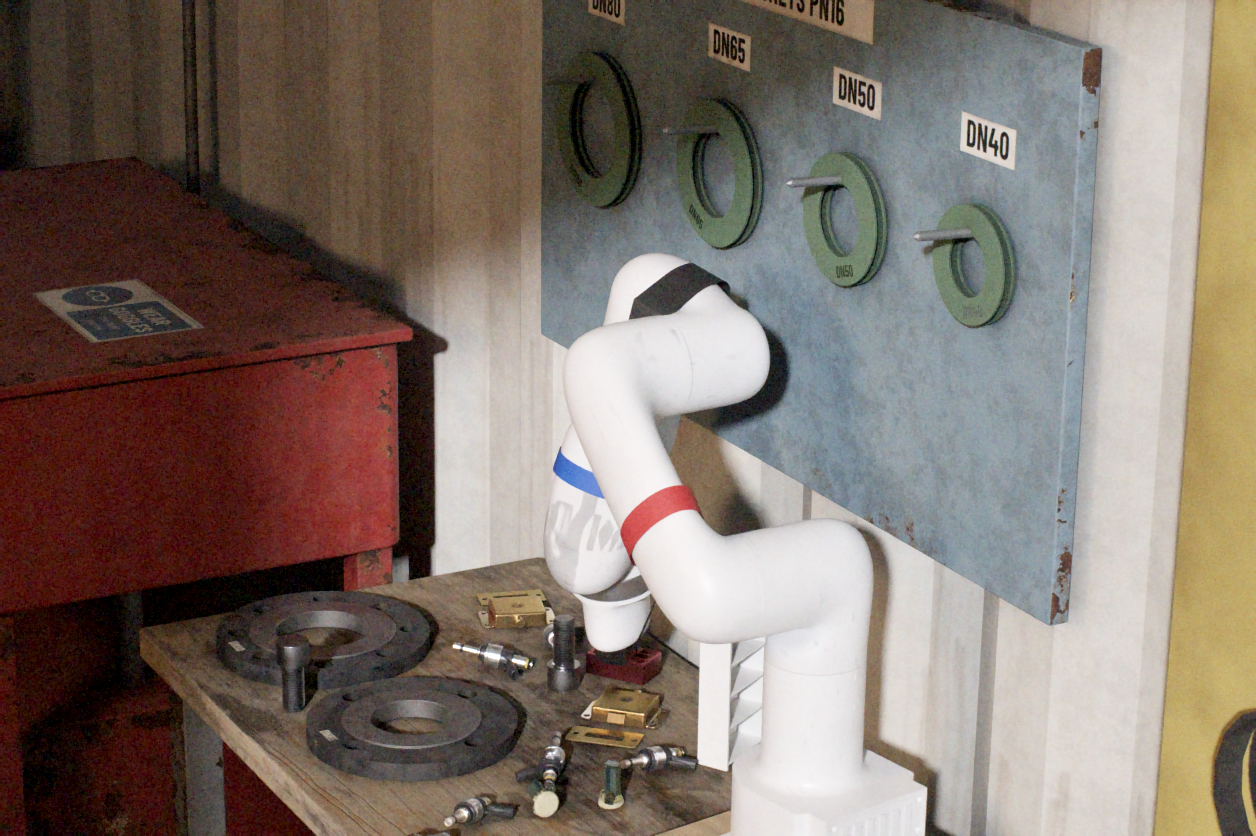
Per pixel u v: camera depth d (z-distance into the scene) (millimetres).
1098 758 2308
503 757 2606
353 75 3394
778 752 2343
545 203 2924
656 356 2341
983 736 2440
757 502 2747
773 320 2571
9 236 3395
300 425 3045
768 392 2595
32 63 4402
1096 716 2300
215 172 3875
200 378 2978
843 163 2411
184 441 2989
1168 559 2219
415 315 3290
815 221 2461
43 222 3454
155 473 2983
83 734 3148
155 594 3489
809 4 2450
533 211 3000
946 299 2308
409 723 2672
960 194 2297
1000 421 2291
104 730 3158
